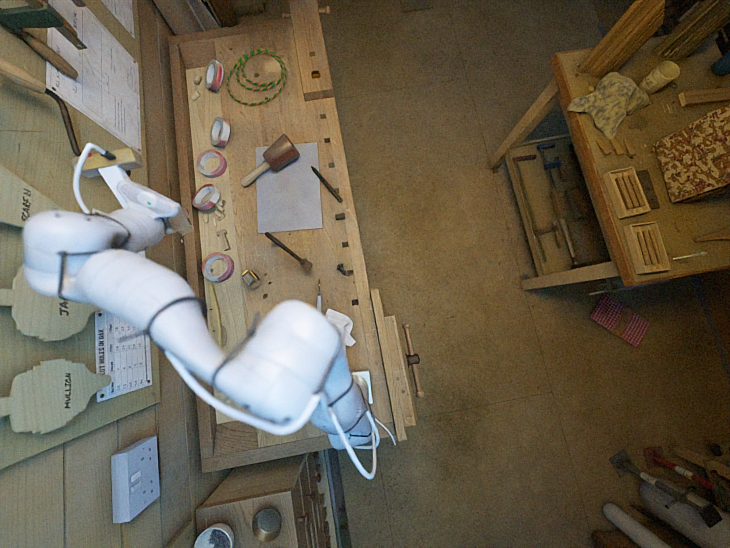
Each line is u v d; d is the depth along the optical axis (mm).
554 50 2125
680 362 1758
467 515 1623
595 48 1083
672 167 1066
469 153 1989
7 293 446
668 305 1815
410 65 2105
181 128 1051
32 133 554
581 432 1694
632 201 1063
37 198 513
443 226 1903
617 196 1060
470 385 1738
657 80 1098
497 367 1755
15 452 445
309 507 1008
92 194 661
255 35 1116
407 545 1599
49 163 576
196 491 851
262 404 218
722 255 1052
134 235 399
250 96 1072
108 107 754
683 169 1035
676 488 1527
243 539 815
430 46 2132
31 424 446
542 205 1665
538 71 2096
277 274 961
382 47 2131
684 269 1043
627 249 1056
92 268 277
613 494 1639
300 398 231
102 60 762
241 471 1028
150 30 1038
